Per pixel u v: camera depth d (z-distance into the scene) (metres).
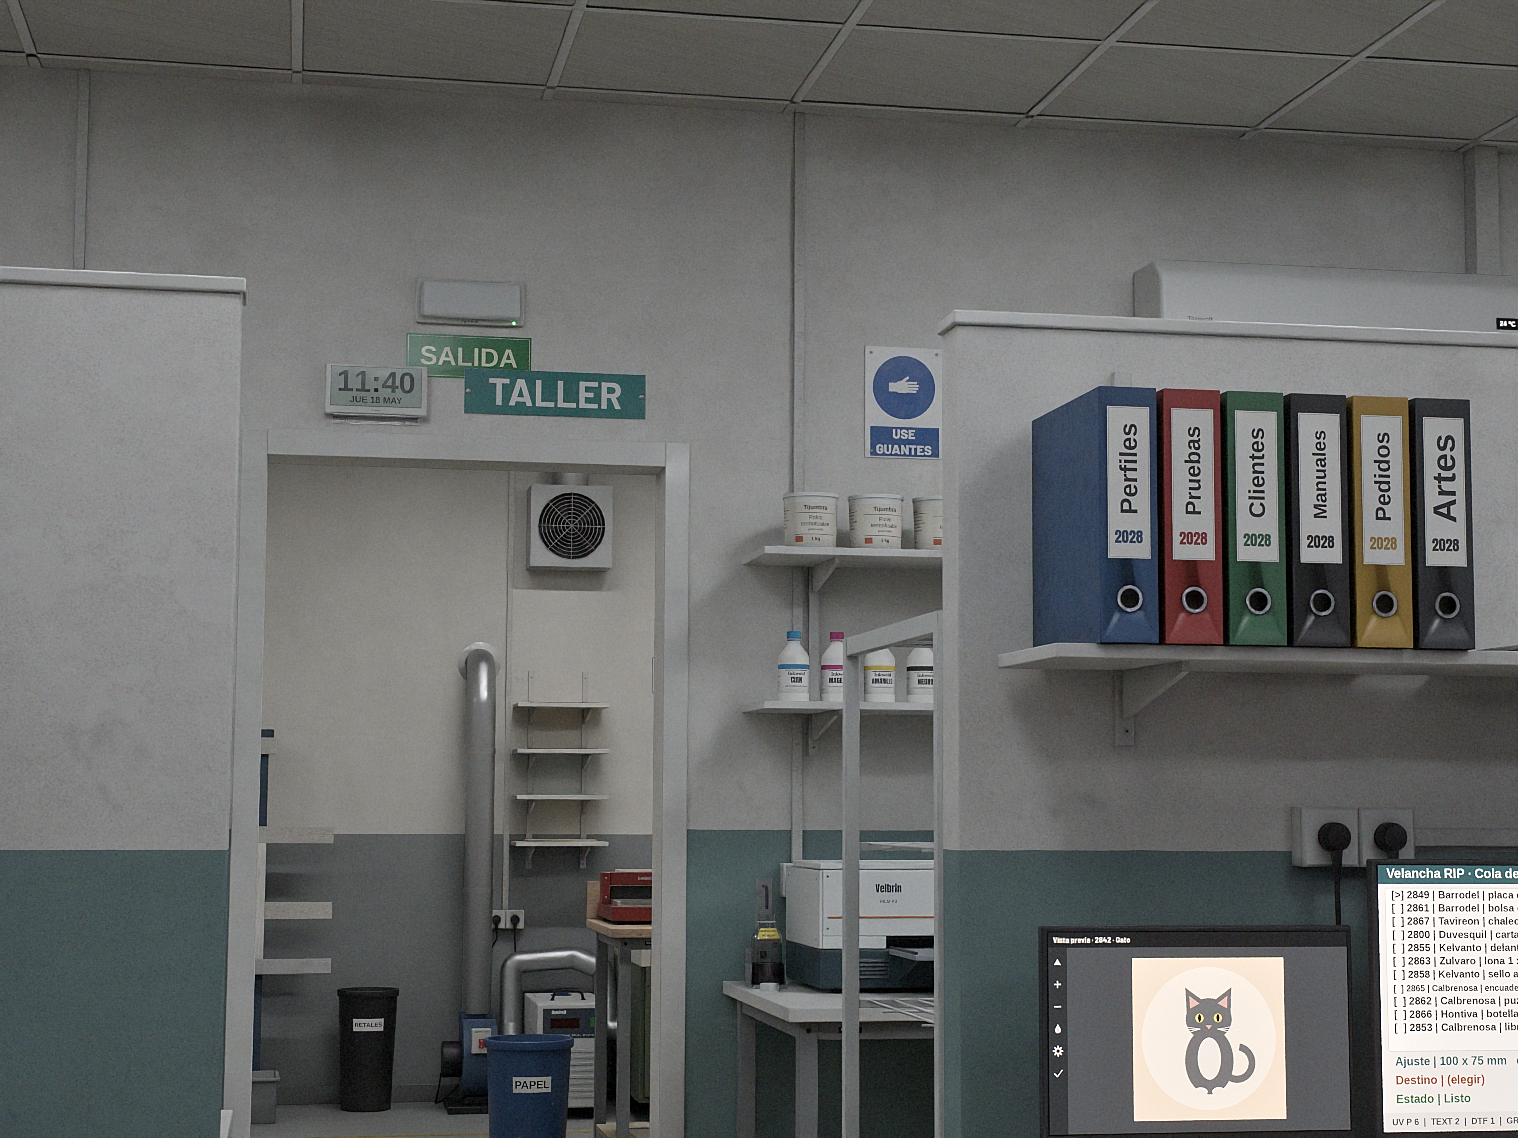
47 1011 3.022
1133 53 5.624
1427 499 3.115
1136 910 3.296
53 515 3.079
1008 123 6.199
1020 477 3.323
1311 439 3.093
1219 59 5.667
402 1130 9.676
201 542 3.110
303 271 5.852
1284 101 6.001
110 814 3.058
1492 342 3.466
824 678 5.817
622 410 5.962
